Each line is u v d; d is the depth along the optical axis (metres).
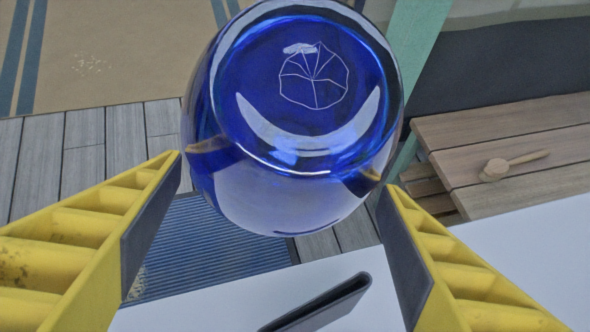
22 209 1.281
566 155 1.024
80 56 1.720
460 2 1.107
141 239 0.106
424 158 1.569
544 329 0.092
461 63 1.339
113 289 0.093
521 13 1.234
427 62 1.281
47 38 1.768
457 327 0.084
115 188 0.110
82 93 1.594
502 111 1.101
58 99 1.563
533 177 0.970
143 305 0.406
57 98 1.566
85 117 1.530
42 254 0.083
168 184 0.127
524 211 0.521
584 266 0.481
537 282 0.463
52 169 1.380
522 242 0.493
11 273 0.085
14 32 1.771
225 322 0.404
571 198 0.541
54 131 1.477
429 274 0.100
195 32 1.892
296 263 1.257
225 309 0.412
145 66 1.721
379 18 1.092
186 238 1.268
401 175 1.197
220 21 1.961
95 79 1.647
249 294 0.423
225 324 0.403
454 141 1.016
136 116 1.558
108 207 0.111
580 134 1.076
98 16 1.895
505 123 1.073
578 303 0.452
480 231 0.496
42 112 1.517
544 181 0.966
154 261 1.214
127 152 1.452
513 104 1.122
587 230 0.513
